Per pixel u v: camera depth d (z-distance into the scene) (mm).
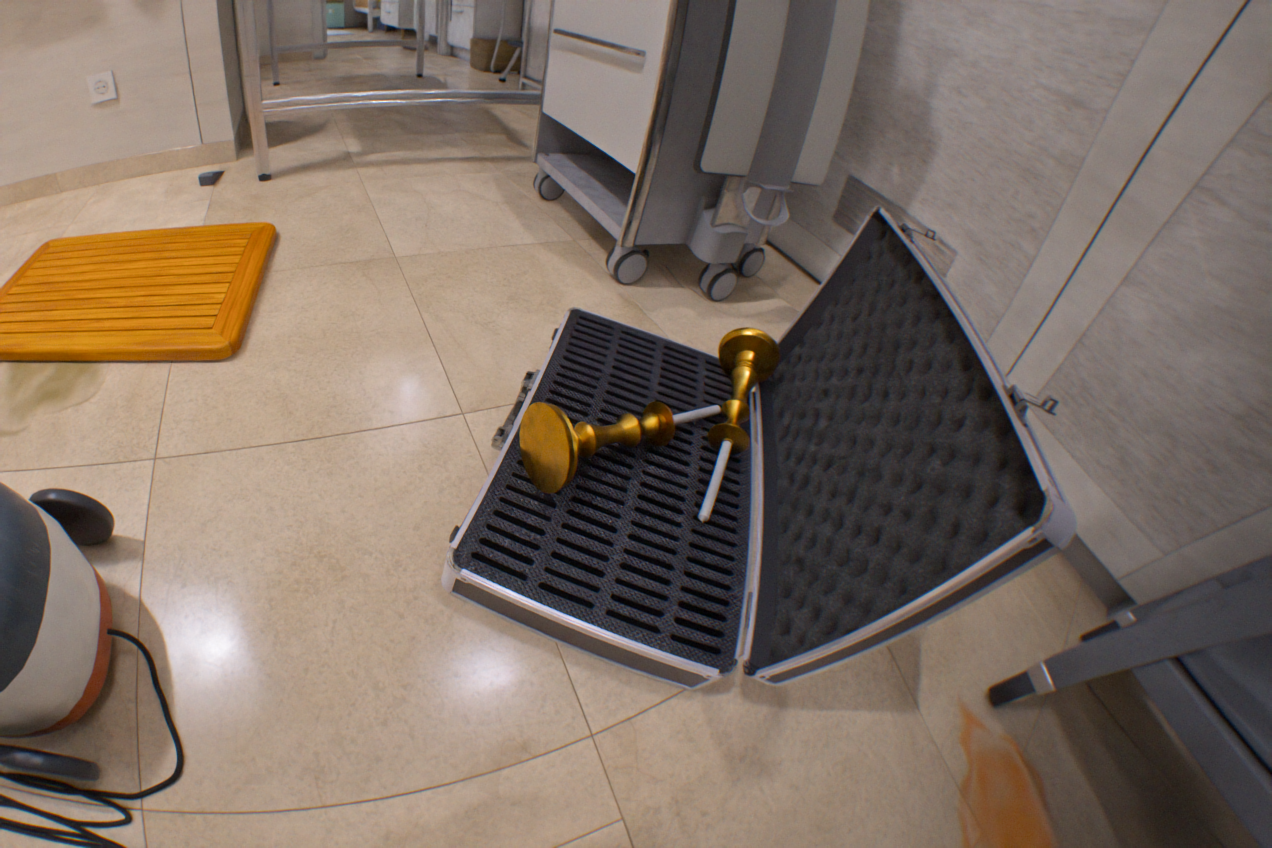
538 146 1068
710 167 583
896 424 264
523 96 1200
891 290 324
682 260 919
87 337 678
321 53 3166
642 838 212
